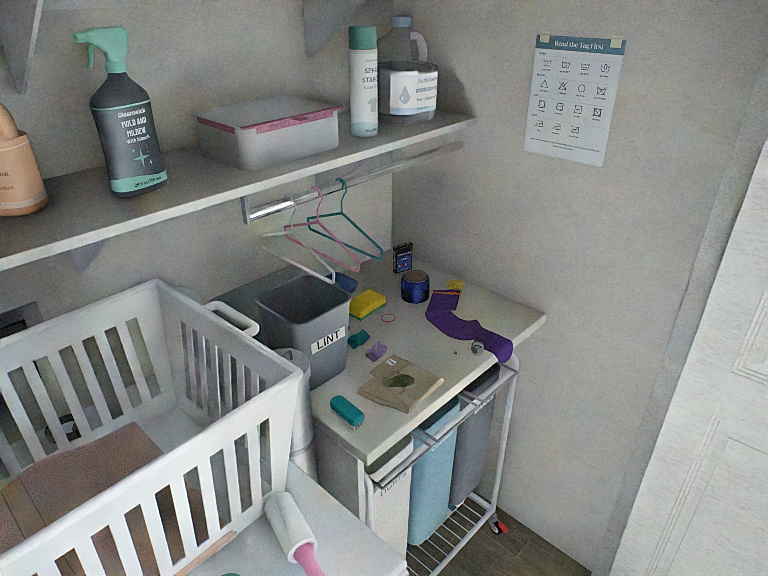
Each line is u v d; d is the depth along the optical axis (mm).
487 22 1372
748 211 1012
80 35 836
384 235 1893
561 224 1440
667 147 1191
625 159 1262
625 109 1221
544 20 1272
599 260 1403
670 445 1311
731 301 1093
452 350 1426
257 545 869
